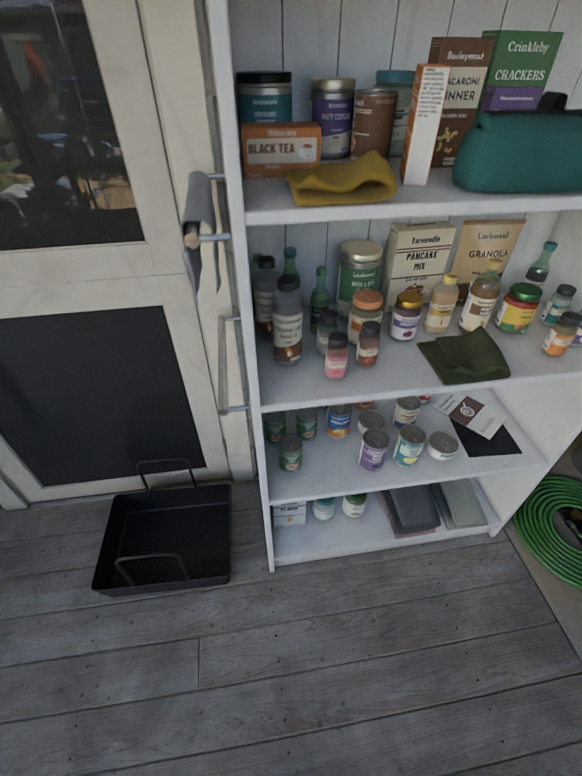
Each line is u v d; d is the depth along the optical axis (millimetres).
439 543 1433
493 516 1391
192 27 655
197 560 1374
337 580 1336
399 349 901
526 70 692
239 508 1546
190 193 642
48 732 1030
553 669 1135
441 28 689
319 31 668
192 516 1503
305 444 1168
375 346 805
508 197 551
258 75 611
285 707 1075
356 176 525
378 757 995
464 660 1156
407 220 935
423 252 925
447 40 557
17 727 1037
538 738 1018
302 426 1133
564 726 1035
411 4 661
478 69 592
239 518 1513
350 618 1246
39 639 1198
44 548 1420
